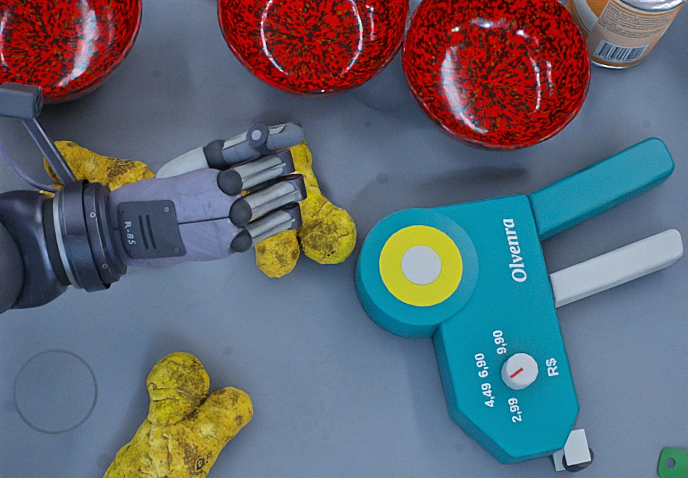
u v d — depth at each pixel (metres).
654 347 0.821
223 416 0.750
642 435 0.802
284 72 0.844
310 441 0.783
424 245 0.792
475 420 0.760
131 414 0.779
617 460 0.795
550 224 0.809
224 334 0.801
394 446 0.787
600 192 0.819
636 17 0.809
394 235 0.792
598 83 0.880
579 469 0.769
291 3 0.863
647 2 0.800
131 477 0.739
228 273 0.814
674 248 0.814
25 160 0.826
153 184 0.693
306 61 0.851
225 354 0.797
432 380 0.802
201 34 0.866
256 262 0.799
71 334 0.792
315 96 0.804
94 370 0.786
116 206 0.701
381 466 0.782
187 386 0.753
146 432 0.746
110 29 0.841
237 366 0.795
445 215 0.800
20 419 0.772
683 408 0.810
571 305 0.826
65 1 0.849
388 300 0.779
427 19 0.839
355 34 0.859
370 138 0.852
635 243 0.813
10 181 0.821
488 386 0.767
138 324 0.798
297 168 0.805
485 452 0.790
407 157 0.849
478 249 0.795
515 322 0.782
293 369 0.797
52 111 0.839
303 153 0.815
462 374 0.768
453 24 0.857
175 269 0.811
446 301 0.782
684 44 0.896
